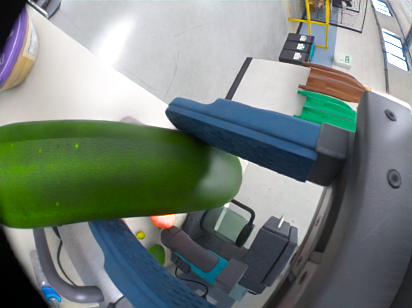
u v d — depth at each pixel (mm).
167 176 58
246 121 57
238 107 62
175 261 458
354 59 3073
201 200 71
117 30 673
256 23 2045
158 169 55
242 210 872
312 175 57
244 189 906
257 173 908
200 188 69
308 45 3093
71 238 93
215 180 75
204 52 1466
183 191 63
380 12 3024
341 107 1425
